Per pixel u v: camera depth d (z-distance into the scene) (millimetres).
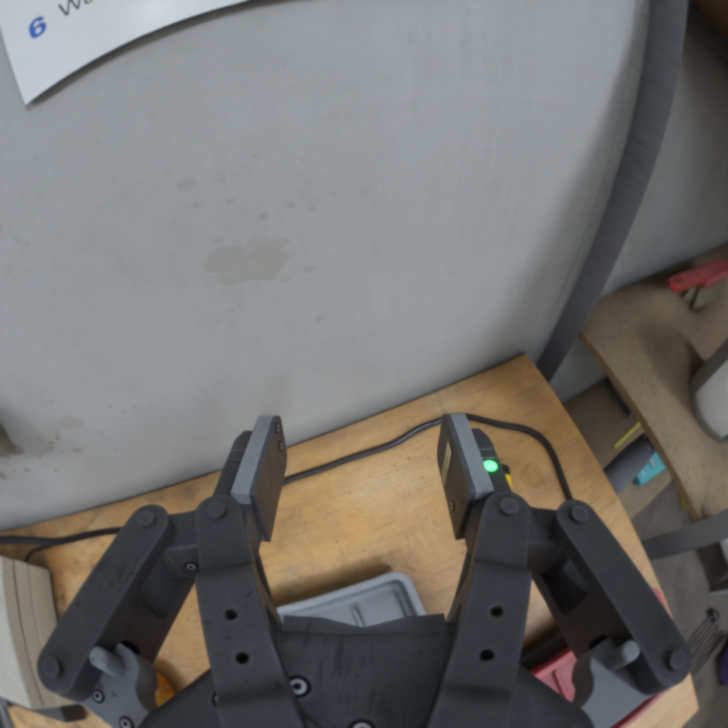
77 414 220
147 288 174
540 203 232
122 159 115
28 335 151
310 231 191
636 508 576
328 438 384
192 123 118
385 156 168
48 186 102
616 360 337
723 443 253
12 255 112
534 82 146
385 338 297
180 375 239
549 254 286
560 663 176
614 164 215
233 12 83
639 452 454
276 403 313
